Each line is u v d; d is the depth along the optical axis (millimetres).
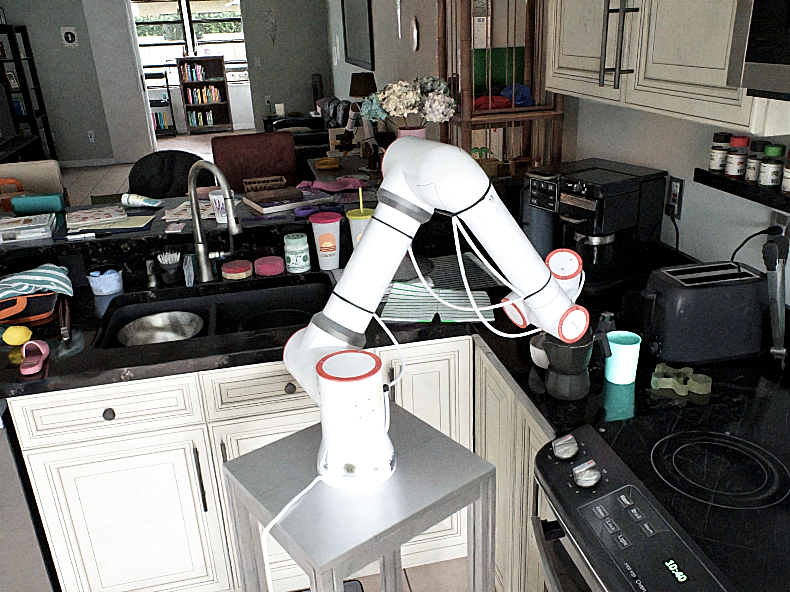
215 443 1855
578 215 1937
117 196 5224
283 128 7872
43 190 3075
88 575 1929
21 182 3043
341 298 1301
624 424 1366
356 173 4509
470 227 1246
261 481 1263
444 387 1954
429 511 1194
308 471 1285
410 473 1266
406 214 1286
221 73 11489
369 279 1298
